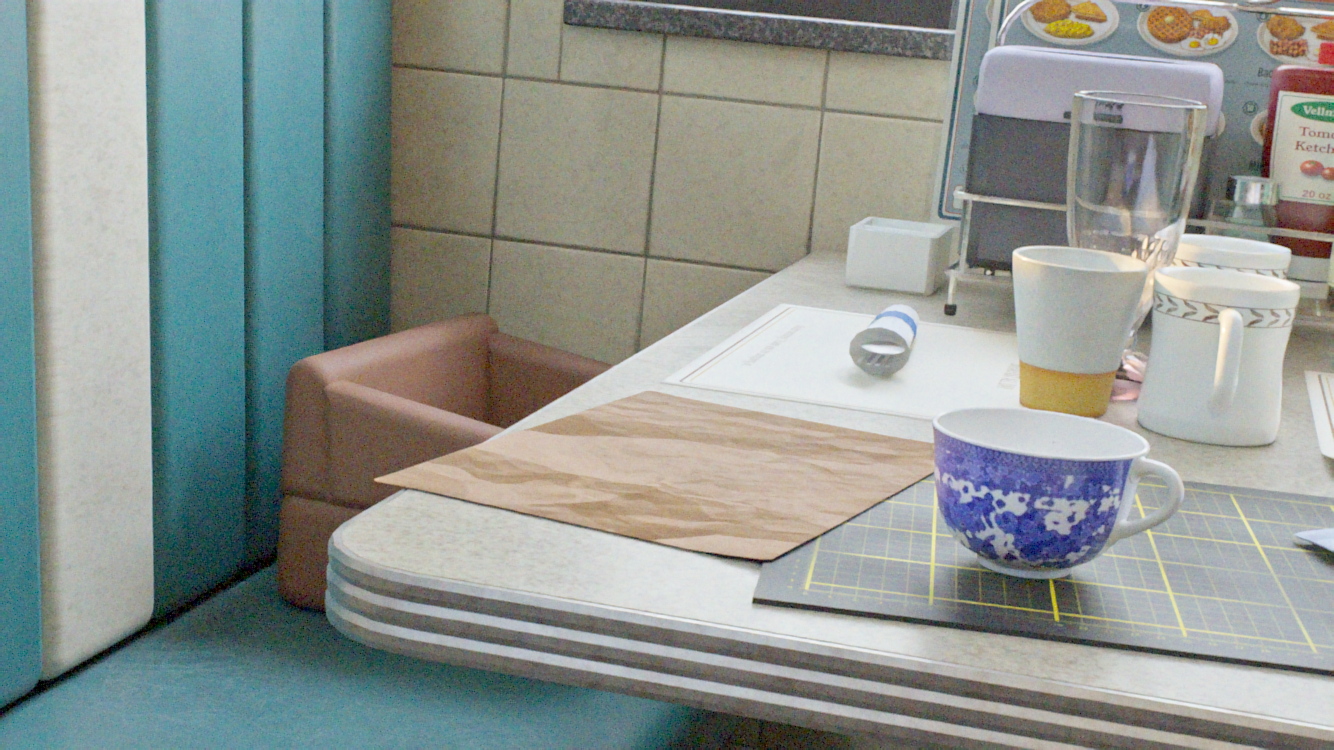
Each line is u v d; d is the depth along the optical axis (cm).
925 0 195.3
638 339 198.4
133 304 151.1
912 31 185.0
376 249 194.3
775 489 98.9
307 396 162.7
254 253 170.3
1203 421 119.0
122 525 151.9
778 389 124.3
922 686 77.1
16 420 137.3
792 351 137.2
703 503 96.0
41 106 138.2
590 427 109.6
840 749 199.3
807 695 78.3
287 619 164.4
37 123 138.1
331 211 184.6
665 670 79.7
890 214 189.8
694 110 193.1
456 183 200.6
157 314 155.6
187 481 161.2
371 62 190.1
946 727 77.1
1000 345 146.5
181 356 158.8
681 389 122.1
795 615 81.0
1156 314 121.3
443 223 201.6
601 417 112.2
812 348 139.0
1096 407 123.9
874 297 163.9
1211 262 136.0
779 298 159.3
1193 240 142.8
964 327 152.9
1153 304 121.9
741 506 95.7
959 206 178.1
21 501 138.6
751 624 79.4
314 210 180.3
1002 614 82.5
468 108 199.0
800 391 124.3
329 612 85.4
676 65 192.9
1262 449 119.4
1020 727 76.2
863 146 189.5
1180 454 116.2
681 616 79.7
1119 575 89.6
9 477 137.0
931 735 77.2
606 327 198.8
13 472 137.4
